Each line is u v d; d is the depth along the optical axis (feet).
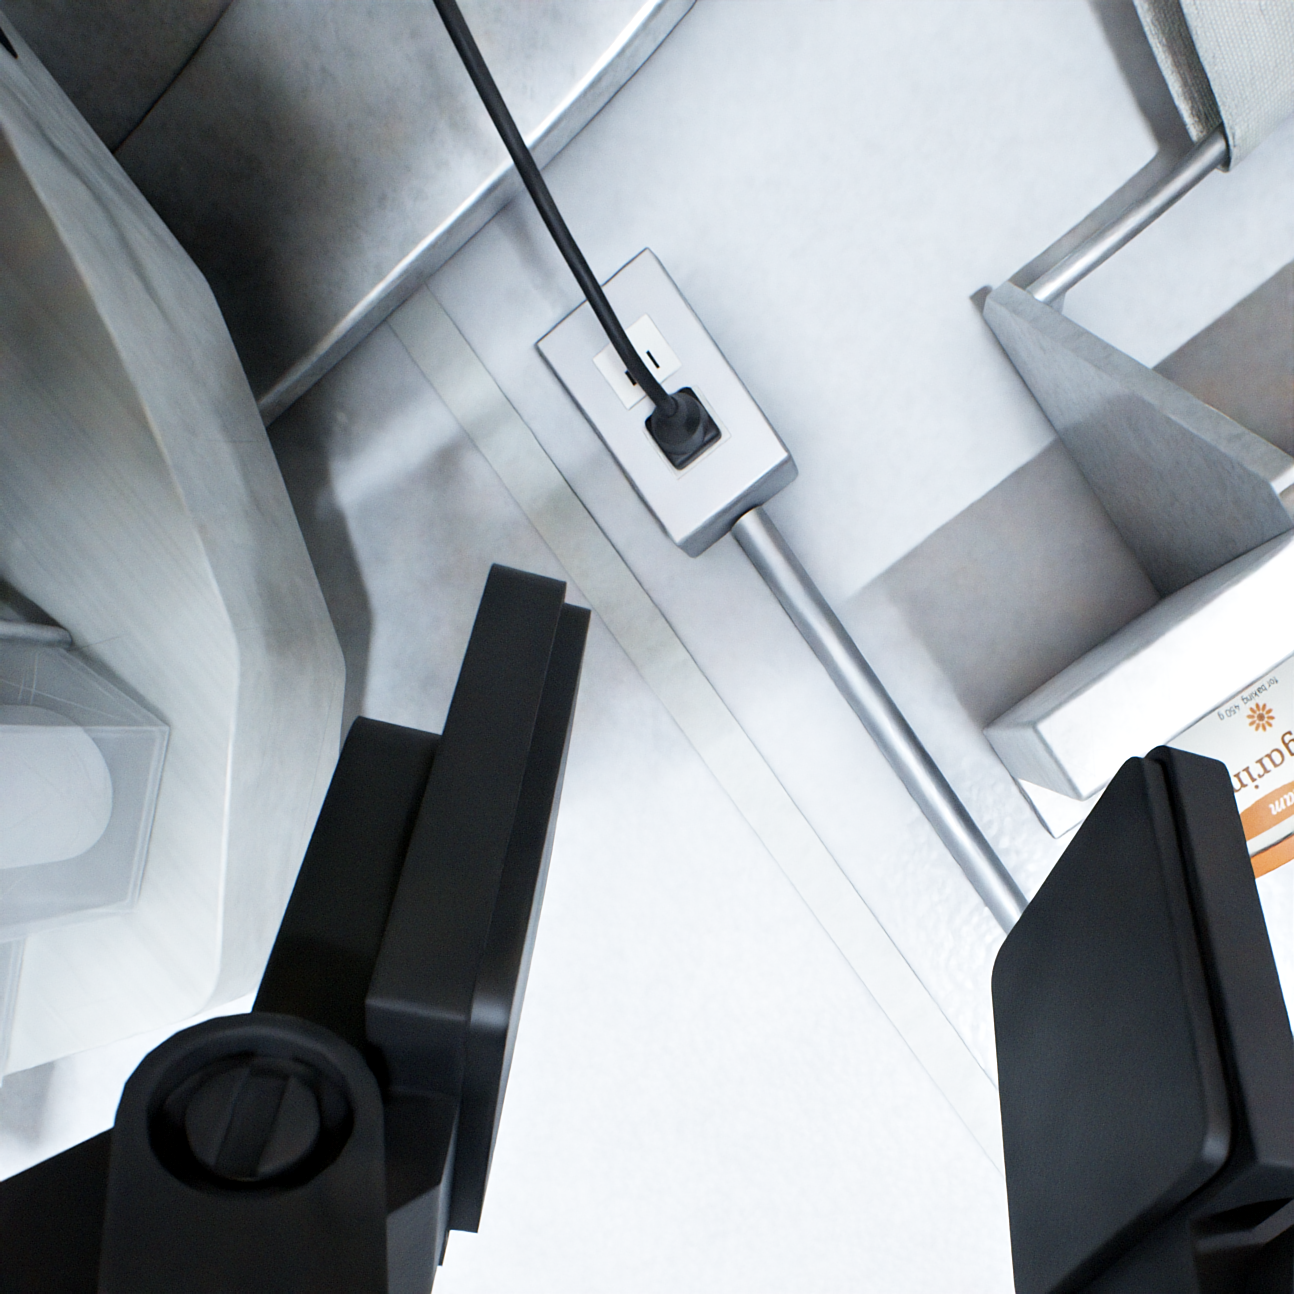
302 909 0.236
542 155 1.916
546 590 0.268
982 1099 2.346
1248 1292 0.254
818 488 2.076
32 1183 0.193
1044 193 1.938
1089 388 1.712
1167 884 0.287
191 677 1.539
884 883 2.251
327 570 2.153
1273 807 1.567
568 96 1.865
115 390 1.453
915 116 1.920
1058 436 2.034
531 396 2.058
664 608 2.142
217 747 1.561
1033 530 2.076
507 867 0.229
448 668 2.188
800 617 2.059
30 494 1.490
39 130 1.481
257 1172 0.190
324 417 2.084
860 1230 2.443
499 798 0.232
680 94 1.930
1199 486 1.556
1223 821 0.300
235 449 1.639
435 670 2.191
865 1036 2.333
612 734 2.205
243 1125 0.196
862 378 2.025
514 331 2.032
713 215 1.970
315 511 2.127
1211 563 1.711
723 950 2.302
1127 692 1.293
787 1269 2.475
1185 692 1.290
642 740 2.205
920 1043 2.322
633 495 2.094
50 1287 0.186
